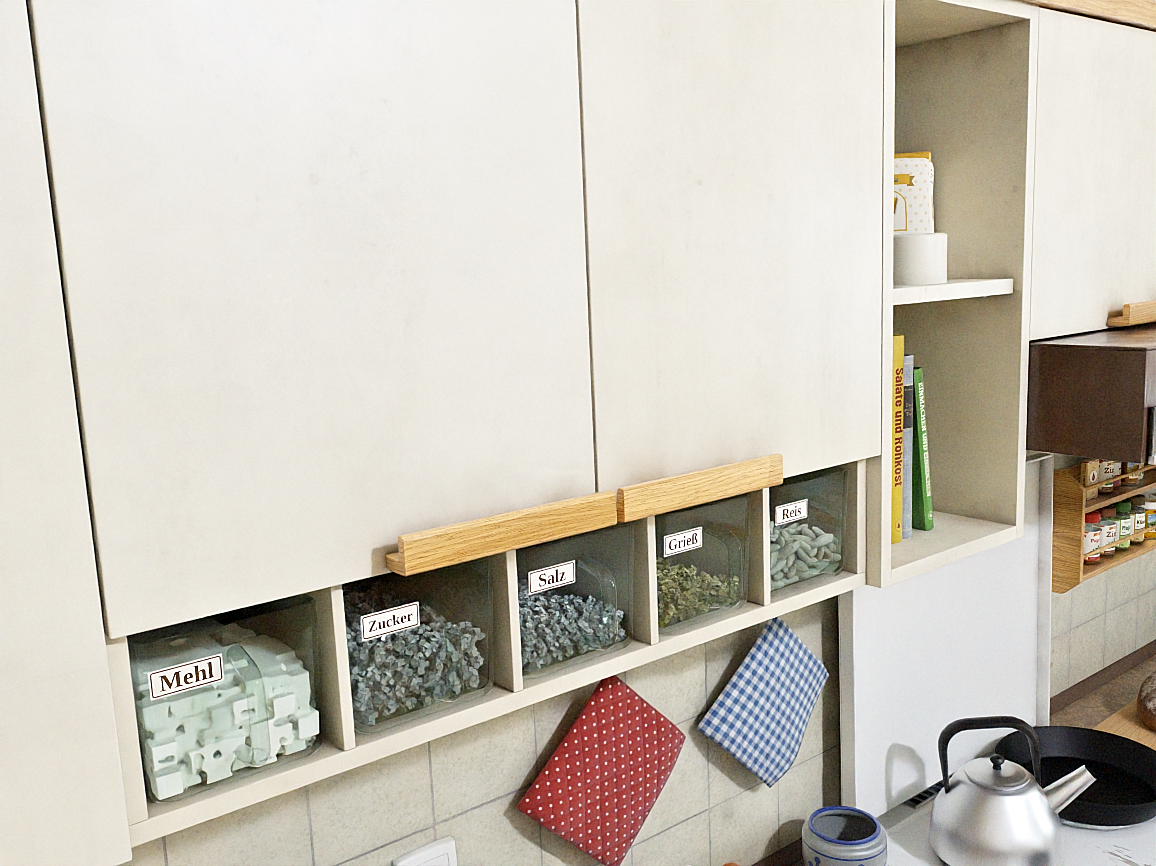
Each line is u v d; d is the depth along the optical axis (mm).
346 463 747
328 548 745
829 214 1043
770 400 1018
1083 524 1994
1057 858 1557
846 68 1035
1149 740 1949
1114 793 1771
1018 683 1961
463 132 777
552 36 817
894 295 1142
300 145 701
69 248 621
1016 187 1270
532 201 821
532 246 826
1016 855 1532
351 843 1160
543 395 848
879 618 1671
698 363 952
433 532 763
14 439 613
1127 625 2316
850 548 1171
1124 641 2315
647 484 890
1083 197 1348
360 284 739
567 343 857
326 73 707
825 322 1057
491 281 806
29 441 619
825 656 1654
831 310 1060
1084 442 1267
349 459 748
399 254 755
